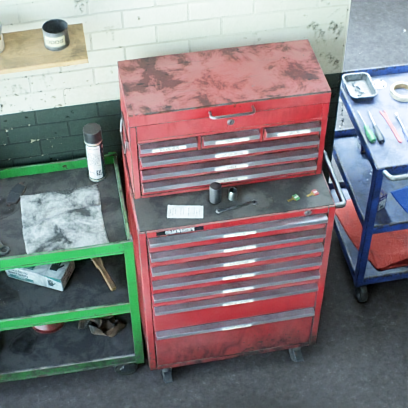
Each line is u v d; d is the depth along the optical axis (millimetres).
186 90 2994
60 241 3224
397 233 4182
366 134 3645
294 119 3056
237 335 3611
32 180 3435
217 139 3025
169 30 3149
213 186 3131
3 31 3022
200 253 3172
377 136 3627
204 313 3468
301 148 3159
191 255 3171
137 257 3353
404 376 3811
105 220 3293
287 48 3148
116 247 3174
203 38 3200
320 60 3367
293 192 3208
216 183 3141
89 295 3489
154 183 3140
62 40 2883
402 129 3685
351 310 4054
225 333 3586
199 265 3226
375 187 3540
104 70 3219
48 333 3777
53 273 3473
